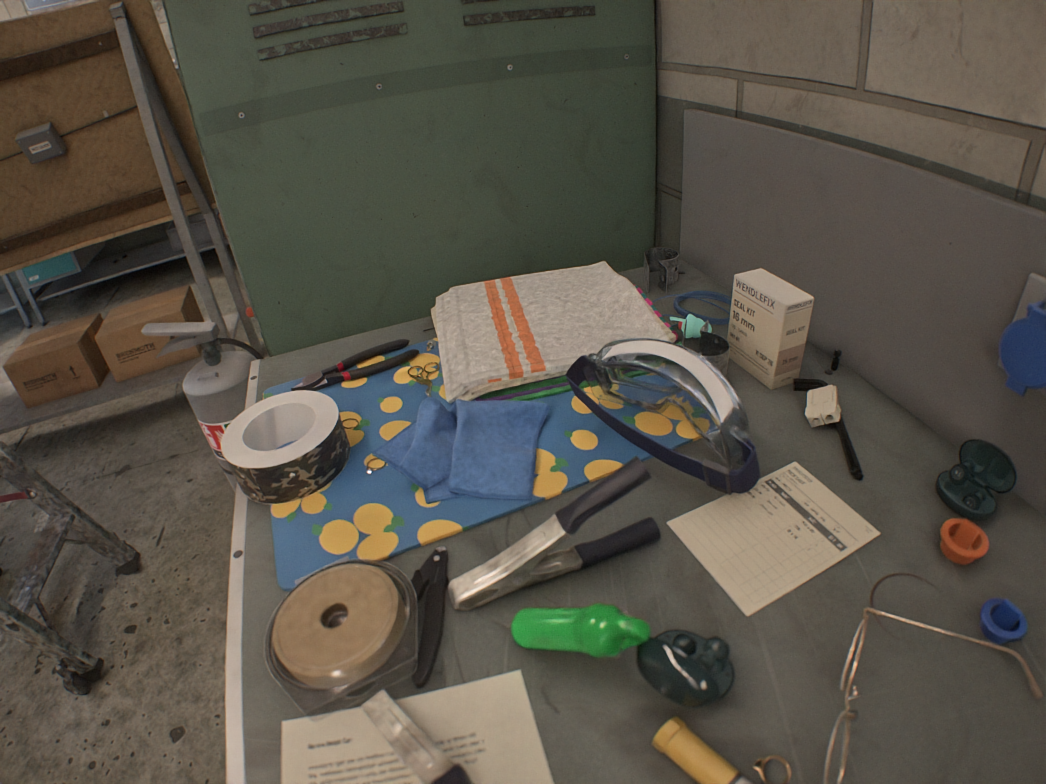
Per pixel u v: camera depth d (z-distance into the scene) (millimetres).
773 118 635
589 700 342
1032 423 399
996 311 412
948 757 268
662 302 785
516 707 342
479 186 839
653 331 639
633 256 995
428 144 781
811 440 522
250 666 376
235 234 753
